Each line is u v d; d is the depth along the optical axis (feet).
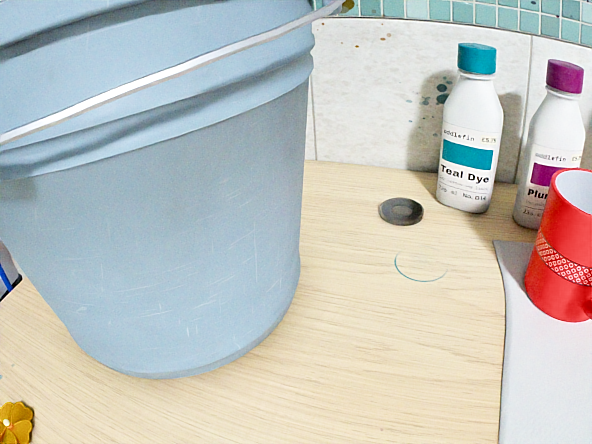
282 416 0.729
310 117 1.586
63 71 0.379
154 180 0.513
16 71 0.360
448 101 1.125
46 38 0.348
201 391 0.791
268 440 0.684
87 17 0.350
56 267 0.572
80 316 0.667
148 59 0.418
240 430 0.706
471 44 1.027
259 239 0.710
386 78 1.385
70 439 0.667
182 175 0.531
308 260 1.134
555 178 0.801
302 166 0.814
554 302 0.803
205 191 0.569
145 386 0.802
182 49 0.434
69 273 0.578
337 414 0.722
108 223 0.523
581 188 0.848
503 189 1.356
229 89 0.509
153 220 0.547
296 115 0.680
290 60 0.576
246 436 0.694
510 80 1.203
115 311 0.641
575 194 0.864
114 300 0.622
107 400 0.765
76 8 0.324
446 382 0.747
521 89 1.202
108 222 0.522
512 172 1.383
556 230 0.759
